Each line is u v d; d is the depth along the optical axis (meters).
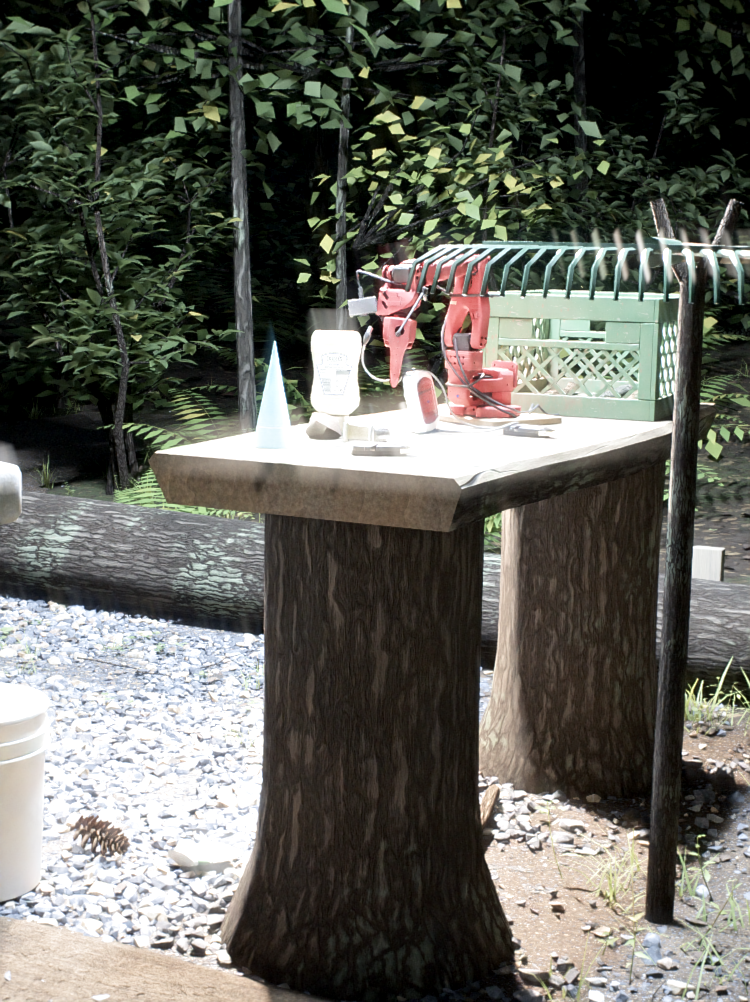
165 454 2.075
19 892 2.304
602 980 2.086
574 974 2.102
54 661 3.649
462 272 2.433
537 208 6.062
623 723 2.862
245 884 2.178
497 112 6.418
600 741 2.844
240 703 3.345
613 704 2.852
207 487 2.054
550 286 6.573
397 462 2.036
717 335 7.221
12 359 8.062
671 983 2.074
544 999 2.029
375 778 2.053
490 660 3.715
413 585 2.026
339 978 2.038
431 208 6.061
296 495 2.000
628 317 2.628
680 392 2.182
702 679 3.450
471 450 2.166
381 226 6.048
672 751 2.251
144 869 2.435
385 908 2.060
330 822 2.070
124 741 3.086
